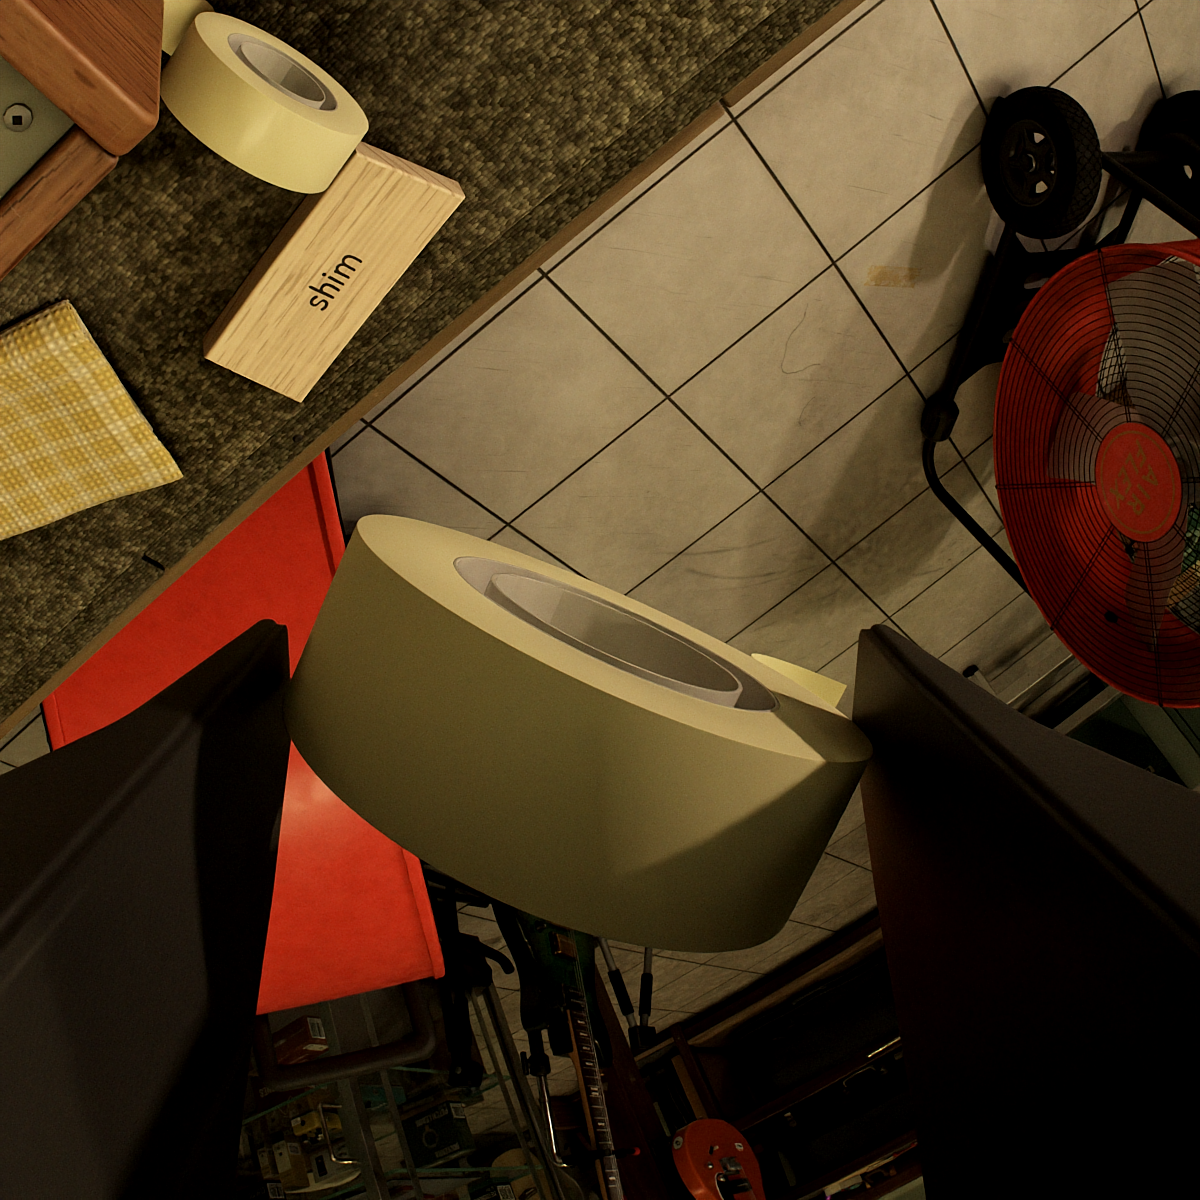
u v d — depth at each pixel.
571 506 1.636
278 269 0.322
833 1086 3.118
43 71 0.185
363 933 0.731
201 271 0.326
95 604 0.389
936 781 0.085
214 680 0.086
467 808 0.078
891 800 0.095
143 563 0.386
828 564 1.972
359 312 0.342
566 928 1.847
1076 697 2.842
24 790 0.063
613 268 1.401
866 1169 2.939
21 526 0.347
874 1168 2.950
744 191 1.401
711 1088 3.294
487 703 0.079
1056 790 0.068
